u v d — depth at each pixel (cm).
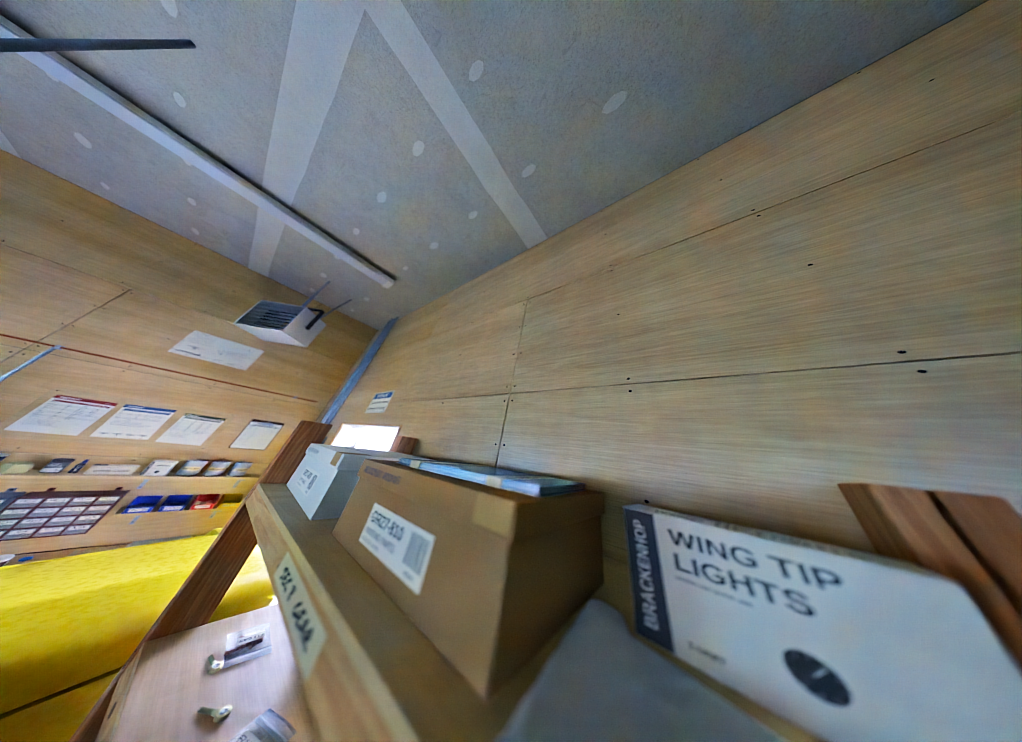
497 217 135.4
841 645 16.9
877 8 64.6
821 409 38.5
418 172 118.3
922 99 57.2
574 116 92.2
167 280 172.5
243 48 86.5
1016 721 12.9
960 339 34.4
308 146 113.7
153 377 159.3
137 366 155.3
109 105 102.3
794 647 18.0
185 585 50.6
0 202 131.7
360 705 15.6
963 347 33.9
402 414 125.9
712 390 49.0
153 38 87.0
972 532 22.7
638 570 26.0
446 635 18.7
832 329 43.3
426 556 24.0
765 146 79.4
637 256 86.3
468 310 154.3
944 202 44.1
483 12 73.0
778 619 19.0
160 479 153.3
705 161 94.3
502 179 116.3
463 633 18.1
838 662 16.7
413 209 137.4
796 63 74.4
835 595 18.0
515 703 15.4
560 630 22.7
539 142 101.1
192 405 169.8
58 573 66.4
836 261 48.9
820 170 62.6
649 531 27.2
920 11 64.2
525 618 19.4
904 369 35.9
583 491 38.4
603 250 101.4
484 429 82.4
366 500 36.5
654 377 57.6
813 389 40.4
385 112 98.3
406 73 87.2
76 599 58.2
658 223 89.8
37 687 45.9
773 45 72.0
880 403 35.4
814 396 39.8
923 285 39.6
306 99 97.5
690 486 42.7
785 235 58.3
